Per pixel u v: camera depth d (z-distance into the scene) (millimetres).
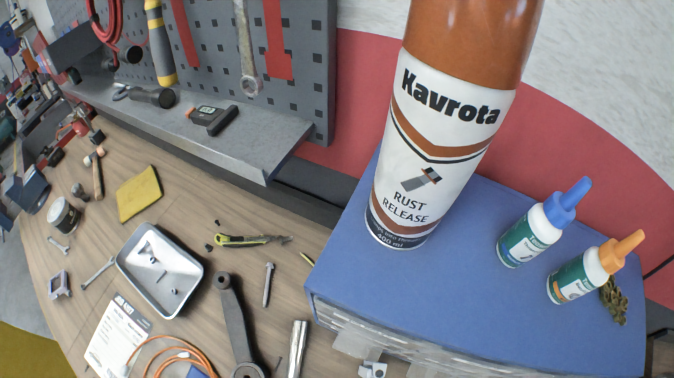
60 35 510
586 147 167
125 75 466
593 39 99
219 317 406
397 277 182
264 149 282
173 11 259
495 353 132
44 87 1259
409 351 253
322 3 189
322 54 234
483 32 63
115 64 338
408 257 192
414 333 153
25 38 665
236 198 584
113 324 363
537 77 162
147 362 327
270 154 276
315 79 262
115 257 468
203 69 330
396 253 195
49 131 1111
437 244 198
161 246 482
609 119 130
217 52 292
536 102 179
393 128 125
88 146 763
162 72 275
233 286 427
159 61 263
